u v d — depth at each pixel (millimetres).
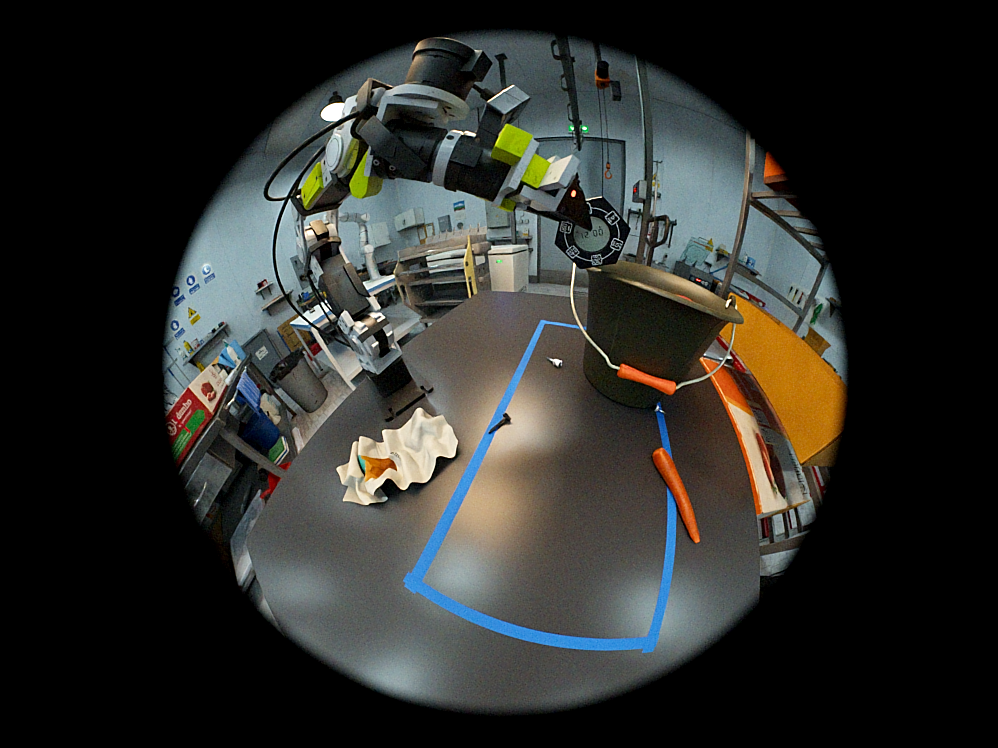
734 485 134
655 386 224
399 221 3099
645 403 288
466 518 196
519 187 94
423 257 1390
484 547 167
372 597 89
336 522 160
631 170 1407
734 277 1506
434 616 88
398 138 50
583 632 65
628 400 298
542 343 494
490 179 101
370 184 85
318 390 1243
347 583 92
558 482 227
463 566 147
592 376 350
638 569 113
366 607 73
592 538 162
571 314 637
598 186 1883
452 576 135
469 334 560
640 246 1131
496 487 229
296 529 121
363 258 2864
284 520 121
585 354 369
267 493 356
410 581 122
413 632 63
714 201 948
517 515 198
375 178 86
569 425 297
